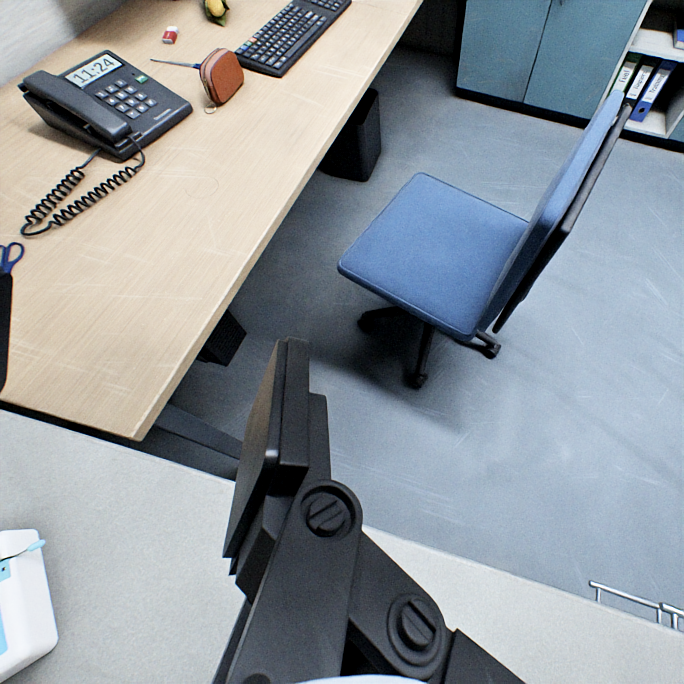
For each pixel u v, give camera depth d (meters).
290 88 0.929
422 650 0.056
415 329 1.473
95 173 0.752
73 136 0.777
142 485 0.317
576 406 1.376
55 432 0.331
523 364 1.439
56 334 0.592
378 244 1.063
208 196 0.747
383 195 1.793
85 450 0.326
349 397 1.329
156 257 0.671
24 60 0.873
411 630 0.056
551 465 1.272
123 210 0.714
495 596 0.299
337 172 1.798
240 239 0.704
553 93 2.003
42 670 0.261
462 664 0.059
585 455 1.296
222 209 0.734
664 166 2.056
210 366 1.342
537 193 1.880
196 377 1.320
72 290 0.629
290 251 1.602
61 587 0.283
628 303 1.609
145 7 1.041
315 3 1.089
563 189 0.606
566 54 1.838
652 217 1.864
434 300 0.998
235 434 1.241
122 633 0.273
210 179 0.768
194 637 0.275
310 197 1.753
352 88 0.948
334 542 0.058
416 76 2.277
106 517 0.305
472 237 1.106
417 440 1.278
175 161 0.784
